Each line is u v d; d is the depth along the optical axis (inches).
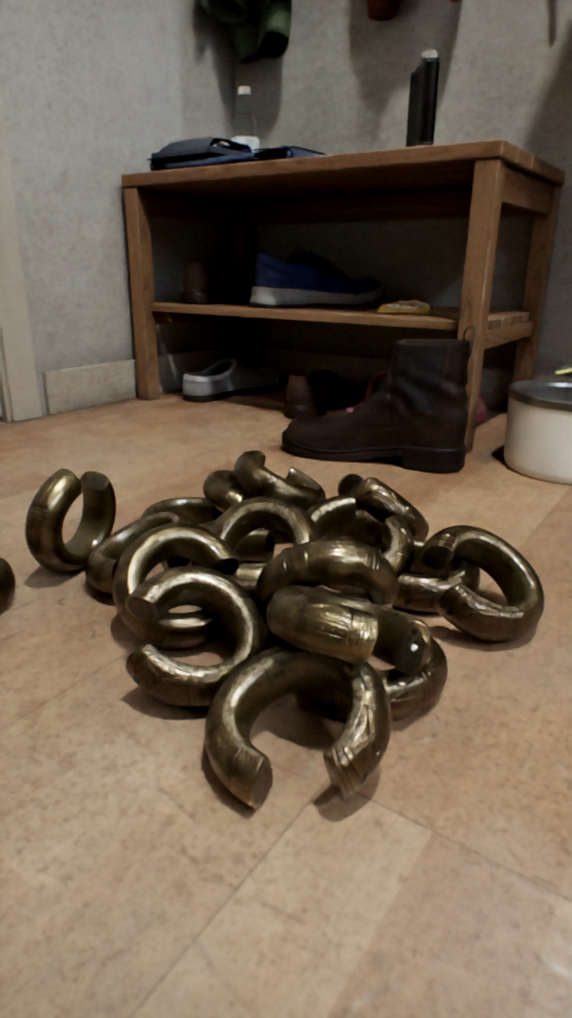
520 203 40.36
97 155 49.00
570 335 49.42
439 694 17.87
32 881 12.33
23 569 24.85
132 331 55.42
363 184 46.81
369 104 53.07
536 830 13.58
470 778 14.94
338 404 52.89
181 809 14.00
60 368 50.20
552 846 13.21
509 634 19.64
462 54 48.18
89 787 14.56
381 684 14.72
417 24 49.34
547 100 45.95
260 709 15.75
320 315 44.58
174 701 16.48
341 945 11.24
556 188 45.46
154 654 16.56
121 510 30.90
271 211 59.17
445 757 15.57
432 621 21.54
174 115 54.33
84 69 46.64
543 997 10.47
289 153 44.93
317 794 14.44
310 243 59.66
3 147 42.49
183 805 14.11
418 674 16.61
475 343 38.37
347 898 12.07
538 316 48.52
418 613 22.03
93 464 37.91
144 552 20.14
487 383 53.59
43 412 49.75
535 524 29.80
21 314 46.02
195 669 16.52
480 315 37.76
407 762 15.40
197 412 51.53
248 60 57.21
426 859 12.89
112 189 50.75
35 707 17.16
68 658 19.30
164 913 11.76
